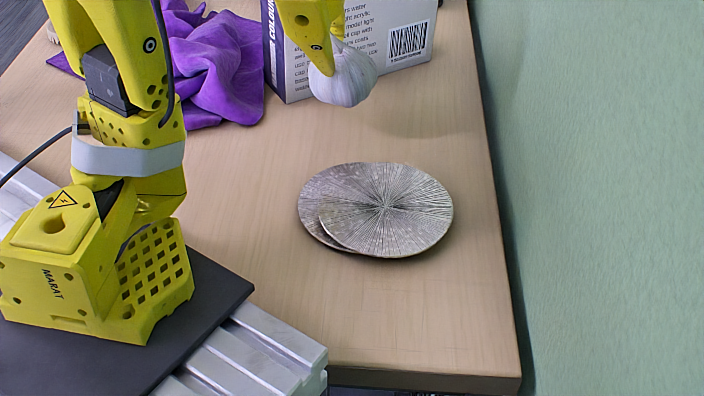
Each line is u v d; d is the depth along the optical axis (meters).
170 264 0.392
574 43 0.399
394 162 0.570
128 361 0.362
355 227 0.493
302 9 0.439
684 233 0.246
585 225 0.358
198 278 0.408
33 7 2.672
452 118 0.621
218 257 0.483
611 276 0.316
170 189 0.408
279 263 0.481
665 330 0.255
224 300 0.396
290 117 0.612
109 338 0.370
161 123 0.359
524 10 0.541
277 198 0.532
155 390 0.357
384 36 0.640
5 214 0.452
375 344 0.433
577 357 0.355
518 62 0.552
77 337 0.372
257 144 0.581
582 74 0.380
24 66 0.661
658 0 0.281
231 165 0.559
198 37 0.630
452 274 0.480
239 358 0.374
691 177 0.243
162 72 0.339
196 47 0.594
